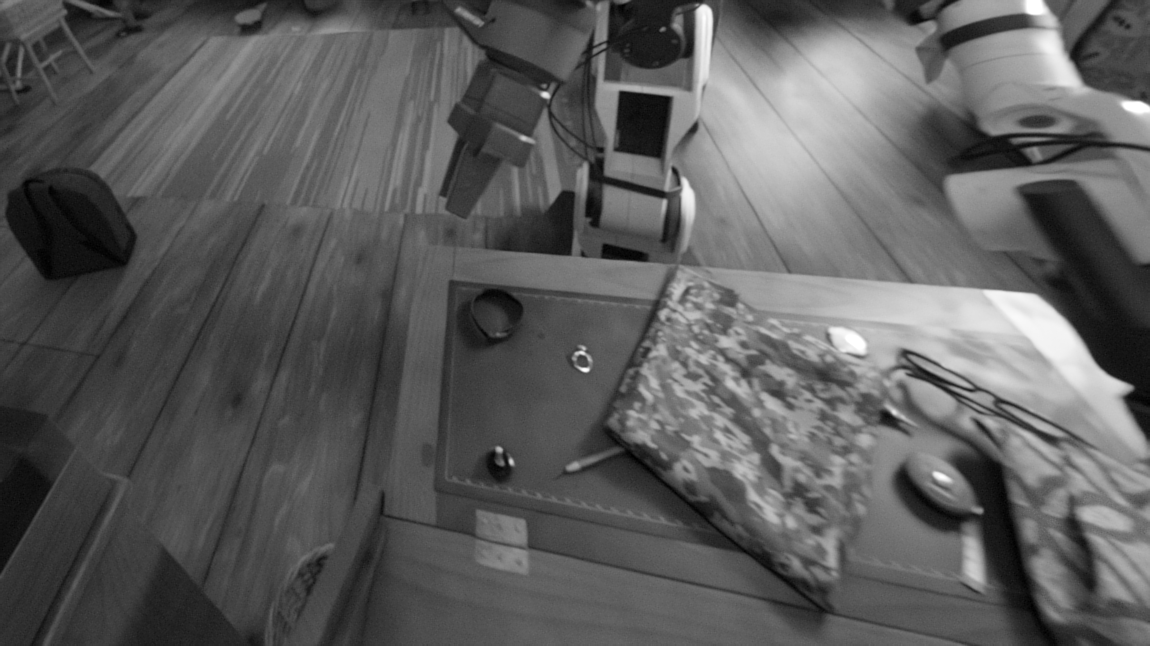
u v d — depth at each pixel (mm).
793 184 1668
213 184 2058
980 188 426
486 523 488
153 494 1167
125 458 1239
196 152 2259
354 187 1931
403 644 429
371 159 2057
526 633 425
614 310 651
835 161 1726
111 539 531
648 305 650
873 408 514
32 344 1546
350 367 1354
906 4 534
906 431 505
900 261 1396
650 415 531
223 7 3756
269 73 2788
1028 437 460
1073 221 360
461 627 433
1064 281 392
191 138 2358
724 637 408
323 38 3070
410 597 452
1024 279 1310
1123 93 1328
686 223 890
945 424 505
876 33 2334
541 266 721
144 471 1210
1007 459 449
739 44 2411
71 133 2548
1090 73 1380
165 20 3693
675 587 436
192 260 1741
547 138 2019
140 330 1536
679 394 549
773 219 1565
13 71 3290
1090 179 380
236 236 1808
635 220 910
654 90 846
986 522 443
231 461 1203
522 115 396
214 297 1601
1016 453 449
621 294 669
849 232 1492
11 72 3281
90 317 1601
